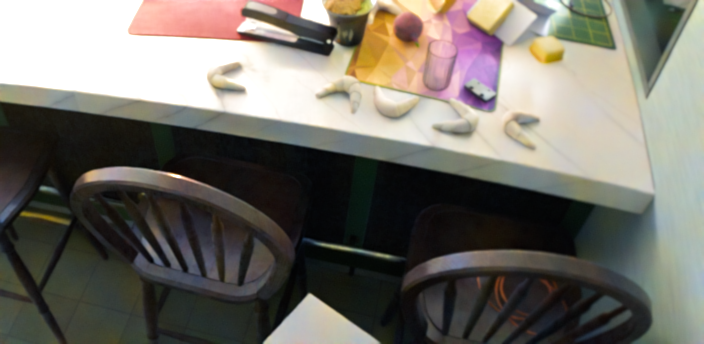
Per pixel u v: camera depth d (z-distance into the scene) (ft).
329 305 6.769
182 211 3.775
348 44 4.619
